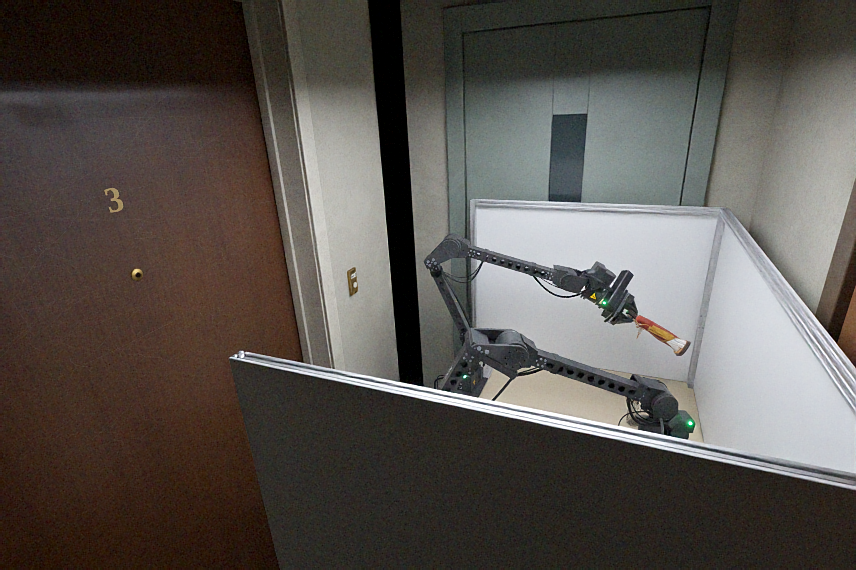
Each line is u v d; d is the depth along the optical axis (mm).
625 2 1434
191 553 1192
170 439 1099
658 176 1585
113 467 975
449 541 679
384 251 1798
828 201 984
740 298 1195
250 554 1404
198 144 1089
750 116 1444
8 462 798
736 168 1507
